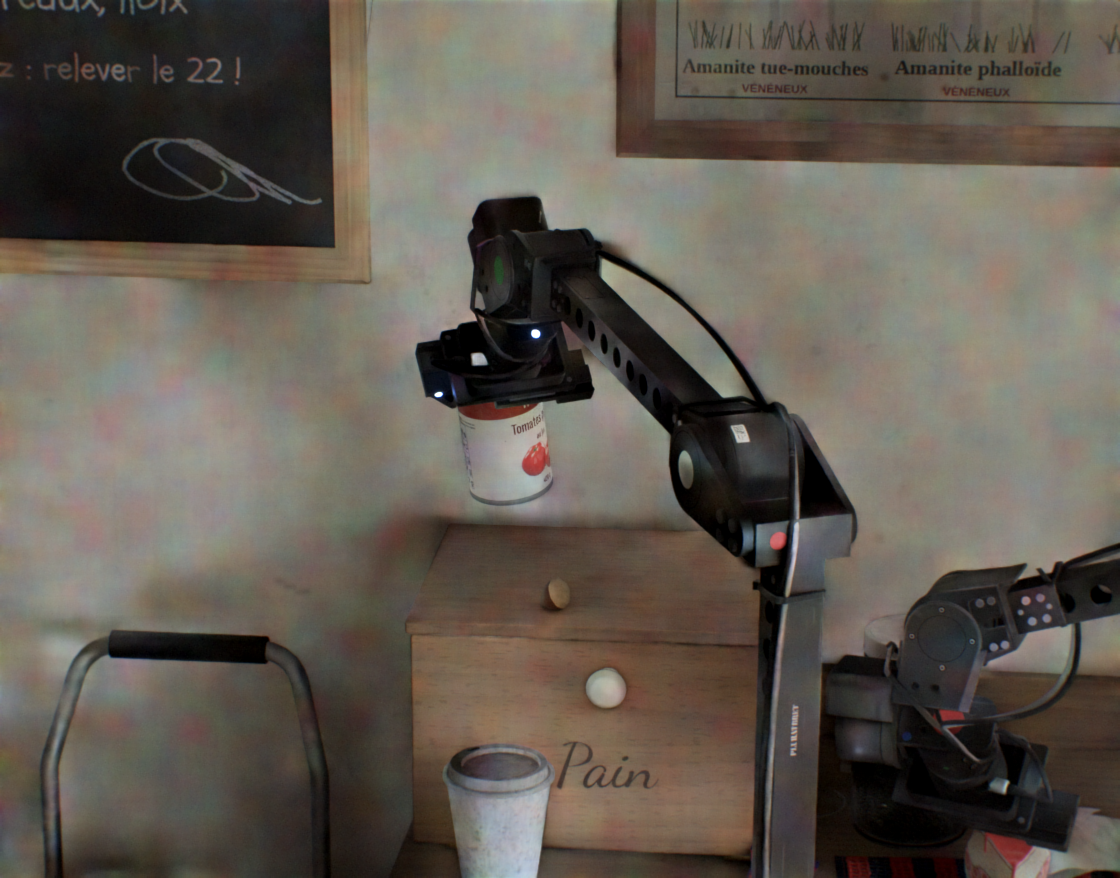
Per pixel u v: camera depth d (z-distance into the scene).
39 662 2.868
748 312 2.685
